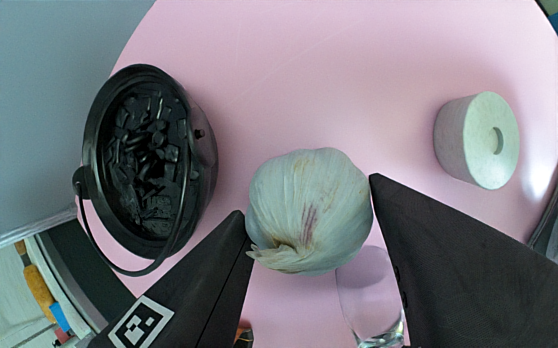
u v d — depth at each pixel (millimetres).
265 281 230
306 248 56
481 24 111
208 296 51
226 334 50
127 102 180
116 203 211
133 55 220
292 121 191
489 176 108
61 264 297
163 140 172
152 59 213
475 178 113
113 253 304
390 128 172
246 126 202
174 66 208
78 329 270
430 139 163
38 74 113
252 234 72
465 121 108
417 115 163
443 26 132
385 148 176
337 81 175
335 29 164
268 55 184
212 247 64
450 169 147
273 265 53
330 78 176
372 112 173
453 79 144
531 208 128
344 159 65
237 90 197
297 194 58
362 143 180
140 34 212
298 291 223
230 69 195
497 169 105
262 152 203
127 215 209
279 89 188
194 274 53
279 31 177
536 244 108
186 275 54
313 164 62
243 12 179
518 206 137
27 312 273
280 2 169
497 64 118
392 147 174
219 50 193
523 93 110
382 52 159
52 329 348
